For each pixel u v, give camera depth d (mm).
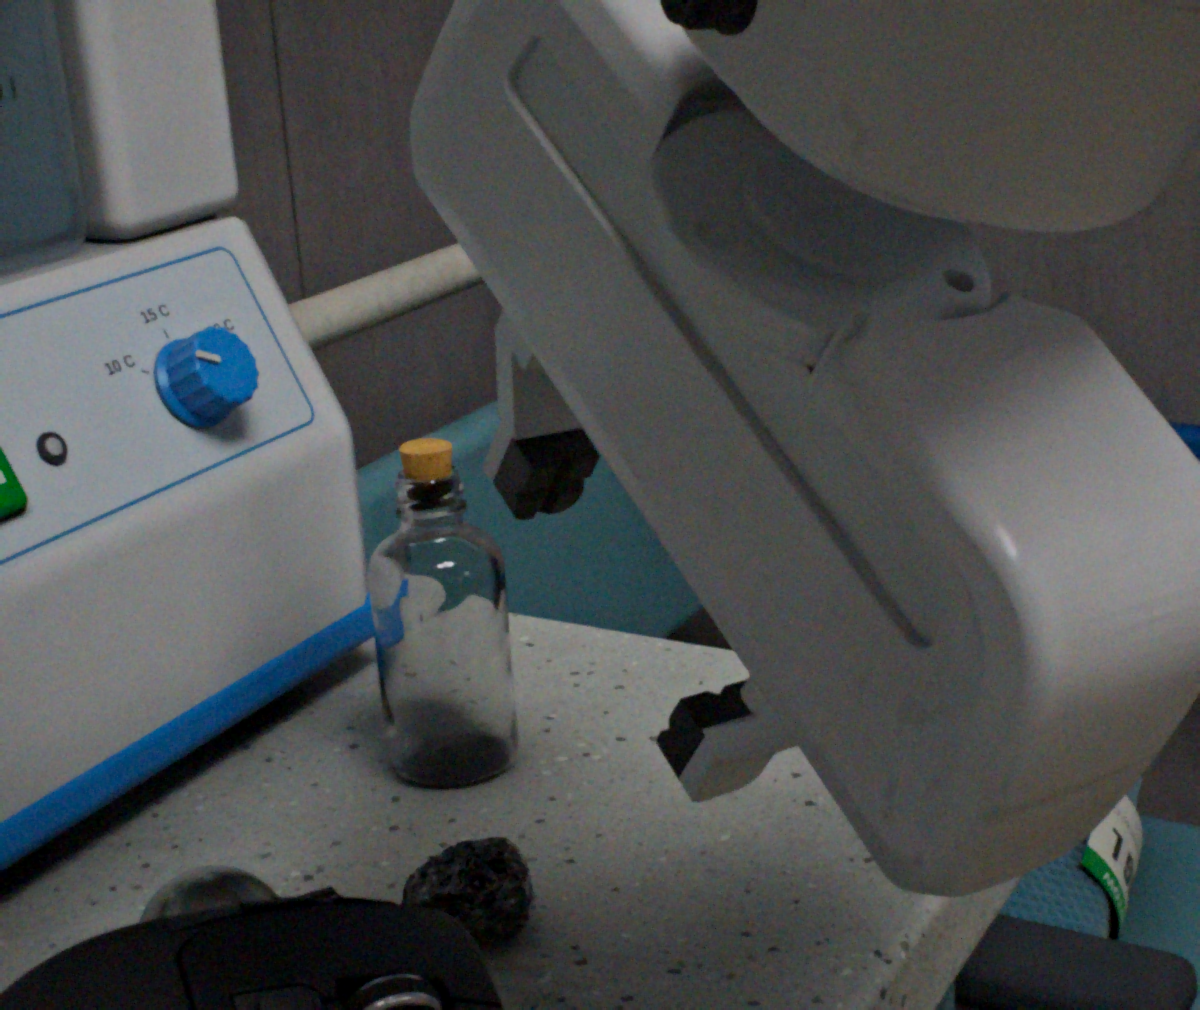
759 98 270
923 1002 484
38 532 502
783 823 528
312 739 595
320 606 606
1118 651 279
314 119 1199
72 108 554
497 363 401
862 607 308
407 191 1294
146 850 534
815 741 323
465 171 382
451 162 386
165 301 565
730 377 329
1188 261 1246
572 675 629
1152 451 297
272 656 588
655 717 596
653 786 553
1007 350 302
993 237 1307
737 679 619
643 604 1154
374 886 509
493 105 370
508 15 361
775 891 495
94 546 516
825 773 323
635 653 643
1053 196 270
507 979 463
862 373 286
